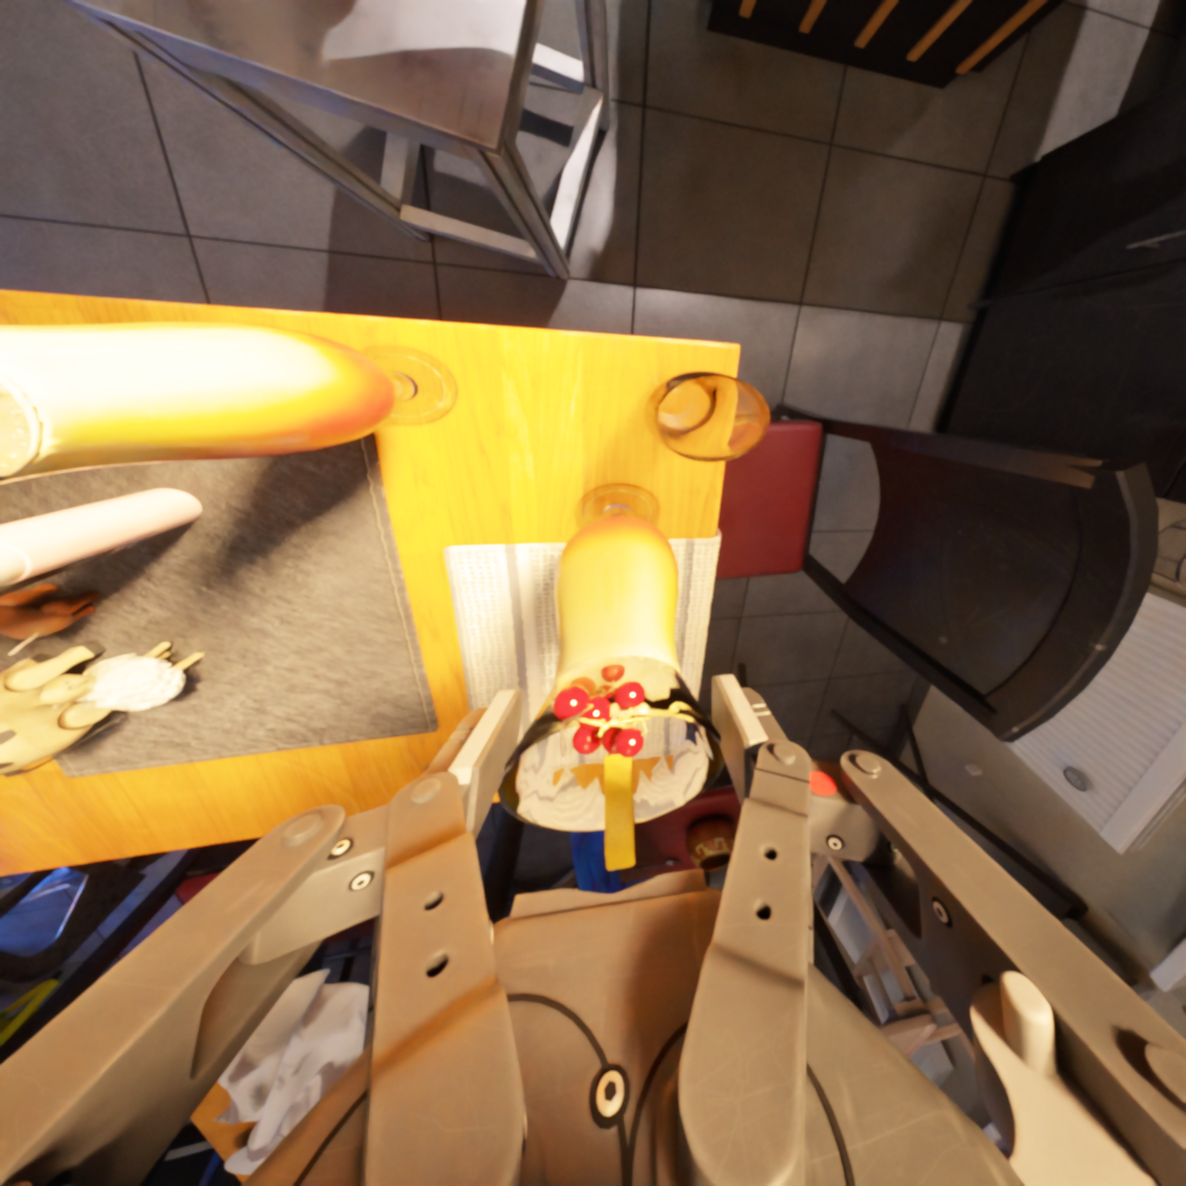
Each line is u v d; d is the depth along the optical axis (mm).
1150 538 330
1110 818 957
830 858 1478
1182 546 809
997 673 454
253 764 363
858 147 920
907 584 581
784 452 662
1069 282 846
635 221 892
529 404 292
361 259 826
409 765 397
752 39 808
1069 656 396
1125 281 751
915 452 512
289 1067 526
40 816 342
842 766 86
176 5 310
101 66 668
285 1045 543
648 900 59
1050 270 884
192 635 305
